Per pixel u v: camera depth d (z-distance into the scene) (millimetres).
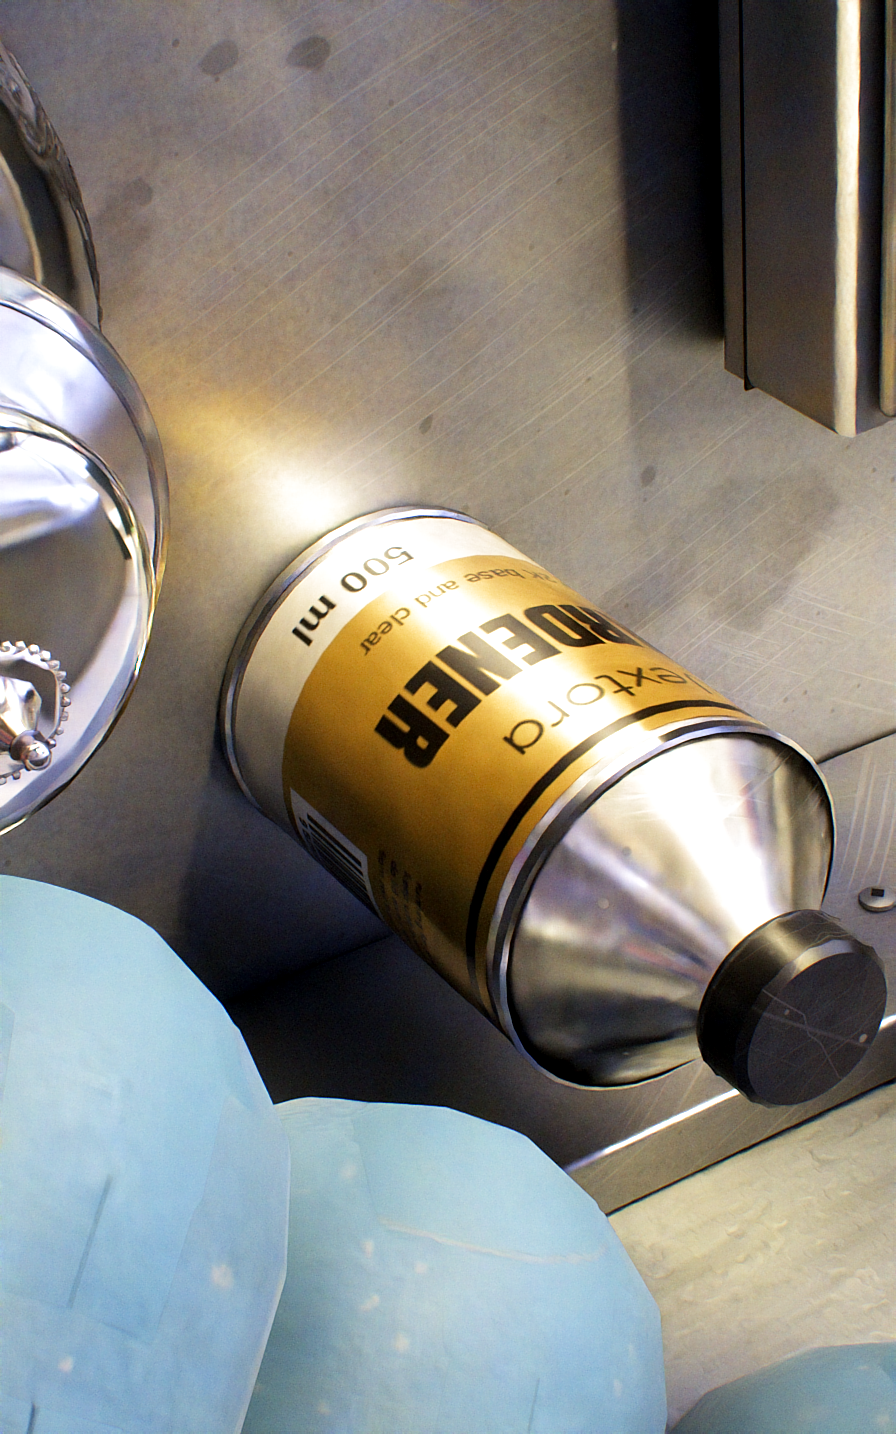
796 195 647
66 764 406
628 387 695
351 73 612
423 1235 64
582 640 620
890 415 662
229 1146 55
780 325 671
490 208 648
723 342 706
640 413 701
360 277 637
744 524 738
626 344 689
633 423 702
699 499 726
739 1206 677
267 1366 63
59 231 464
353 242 632
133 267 604
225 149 603
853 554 766
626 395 696
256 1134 56
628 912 578
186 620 653
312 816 644
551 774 586
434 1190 65
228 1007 710
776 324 672
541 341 674
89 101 581
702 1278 657
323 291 633
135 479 419
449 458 674
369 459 661
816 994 567
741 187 664
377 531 662
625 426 701
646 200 672
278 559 660
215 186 606
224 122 600
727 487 729
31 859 659
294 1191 65
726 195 671
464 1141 67
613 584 722
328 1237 64
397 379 655
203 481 638
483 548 660
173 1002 55
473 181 642
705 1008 570
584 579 716
